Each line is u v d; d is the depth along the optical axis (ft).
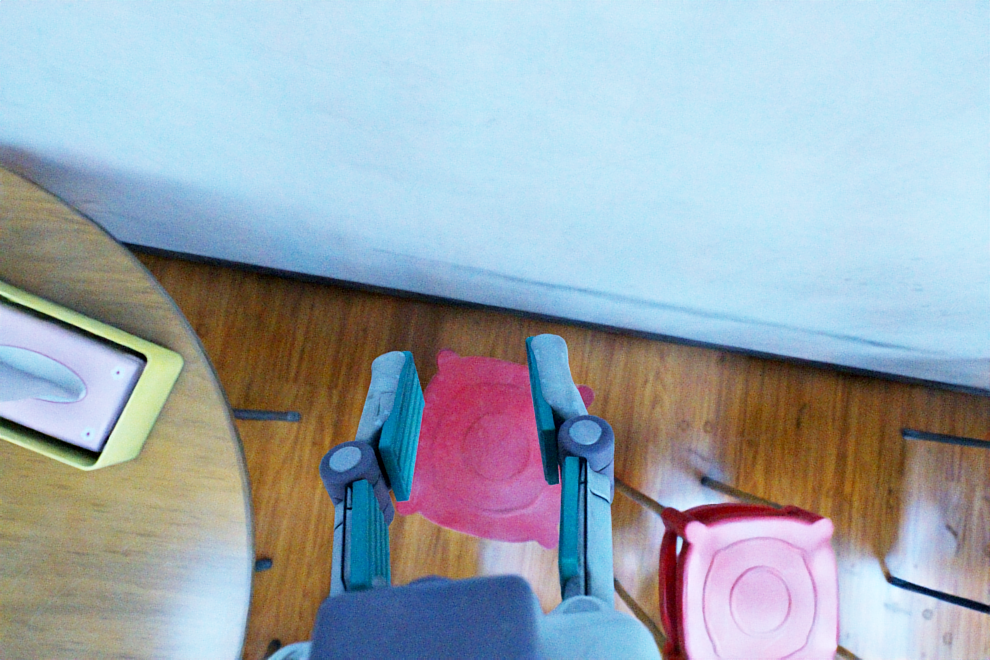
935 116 1.087
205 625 1.988
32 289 2.018
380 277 4.000
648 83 1.126
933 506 5.120
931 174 1.315
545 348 0.590
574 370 4.815
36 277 2.023
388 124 1.497
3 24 1.288
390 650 0.245
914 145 1.202
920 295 2.337
